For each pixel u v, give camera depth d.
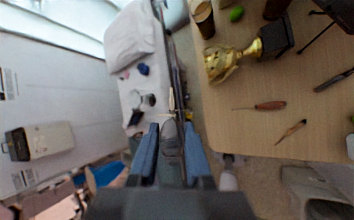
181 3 0.916
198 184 0.068
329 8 0.145
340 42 0.199
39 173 0.949
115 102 1.770
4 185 0.751
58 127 1.009
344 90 0.207
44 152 0.902
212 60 0.300
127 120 0.807
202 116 1.203
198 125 1.248
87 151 1.341
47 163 1.009
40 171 0.957
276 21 0.209
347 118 0.209
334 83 0.210
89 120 1.401
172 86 0.823
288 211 0.828
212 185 0.062
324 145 0.237
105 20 0.965
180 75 1.073
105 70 1.666
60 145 1.007
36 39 0.991
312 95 0.241
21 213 4.396
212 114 0.400
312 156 0.252
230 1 0.305
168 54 0.821
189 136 0.102
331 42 0.208
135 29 0.658
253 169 0.961
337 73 0.210
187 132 0.108
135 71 0.854
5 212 3.608
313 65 0.232
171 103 0.125
